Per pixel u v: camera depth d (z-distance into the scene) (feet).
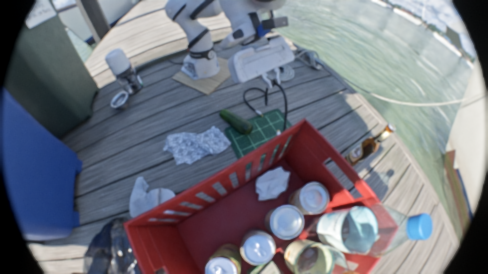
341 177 1.412
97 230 1.035
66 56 1.333
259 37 1.087
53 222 0.668
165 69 2.582
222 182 0.915
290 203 1.208
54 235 0.636
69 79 1.423
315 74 2.408
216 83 2.216
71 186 1.126
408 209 1.083
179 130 1.783
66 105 1.400
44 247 0.665
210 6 1.379
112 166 1.491
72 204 1.035
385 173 1.381
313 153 1.031
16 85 0.612
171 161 1.556
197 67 2.136
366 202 0.714
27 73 0.684
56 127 1.458
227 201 1.305
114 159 1.546
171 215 0.872
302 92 2.132
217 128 1.791
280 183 1.238
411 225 0.290
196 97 2.108
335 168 1.474
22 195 0.426
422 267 0.627
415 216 0.298
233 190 1.283
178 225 1.165
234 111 1.933
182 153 1.591
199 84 2.217
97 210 1.165
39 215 0.537
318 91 2.154
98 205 1.200
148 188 1.374
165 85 2.296
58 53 1.135
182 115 1.917
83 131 1.809
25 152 0.577
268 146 0.886
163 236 0.853
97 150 1.611
